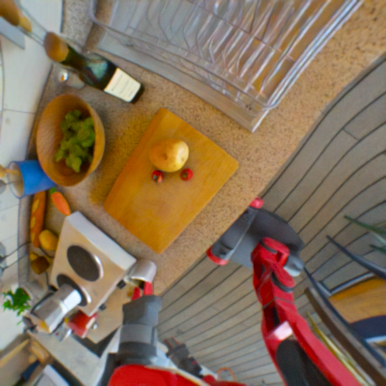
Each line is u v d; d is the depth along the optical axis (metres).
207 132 0.379
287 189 1.137
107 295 0.574
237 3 0.258
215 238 0.446
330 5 0.247
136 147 0.416
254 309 1.502
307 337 0.404
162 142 0.332
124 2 0.330
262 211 1.095
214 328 1.732
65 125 0.429
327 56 0.261
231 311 1.589
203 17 0.297
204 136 0.364
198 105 0.367
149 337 0.298
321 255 1.165
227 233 1.166
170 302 1.781
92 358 1.533
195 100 0.366
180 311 1.801
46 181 0.481
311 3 0.251
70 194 0.556
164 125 0.381
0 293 0.758
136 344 0.275
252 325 1.571
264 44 0.281
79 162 0.448
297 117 0.309
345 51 0.255
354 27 0.248
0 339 1.149
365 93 0.826
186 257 0.488
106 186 0.500
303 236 1.182
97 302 0.580
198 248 0.469
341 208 1.028
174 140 0.335
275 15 0.264
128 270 0.530
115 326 0.736
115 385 0.207
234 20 0.281
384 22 0.243
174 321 1.871
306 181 1.074
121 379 0.212
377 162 0.892
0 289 0.738
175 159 0.331
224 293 1.546
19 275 0.817
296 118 0.310
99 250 0.483
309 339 0.400
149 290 0.433
